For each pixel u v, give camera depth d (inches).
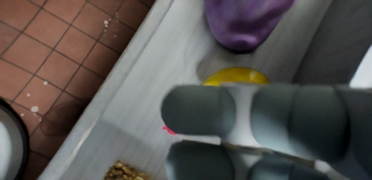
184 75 10.14
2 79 42.21
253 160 3.77
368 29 7.06
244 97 3.33
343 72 6.89
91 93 43.65
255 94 3.30
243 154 3.79
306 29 11.07
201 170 3.80
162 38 10.19
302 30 11.04
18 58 42.82
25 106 42.13
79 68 43.85
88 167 9.30
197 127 3.40
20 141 39.30
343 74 6.84
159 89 9.95
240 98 3.36
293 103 2.92
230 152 3.93
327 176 3.24
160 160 9.66
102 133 9.49
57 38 43.93
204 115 3.32
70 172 9.21
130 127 9.65
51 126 42.23
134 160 9.54
